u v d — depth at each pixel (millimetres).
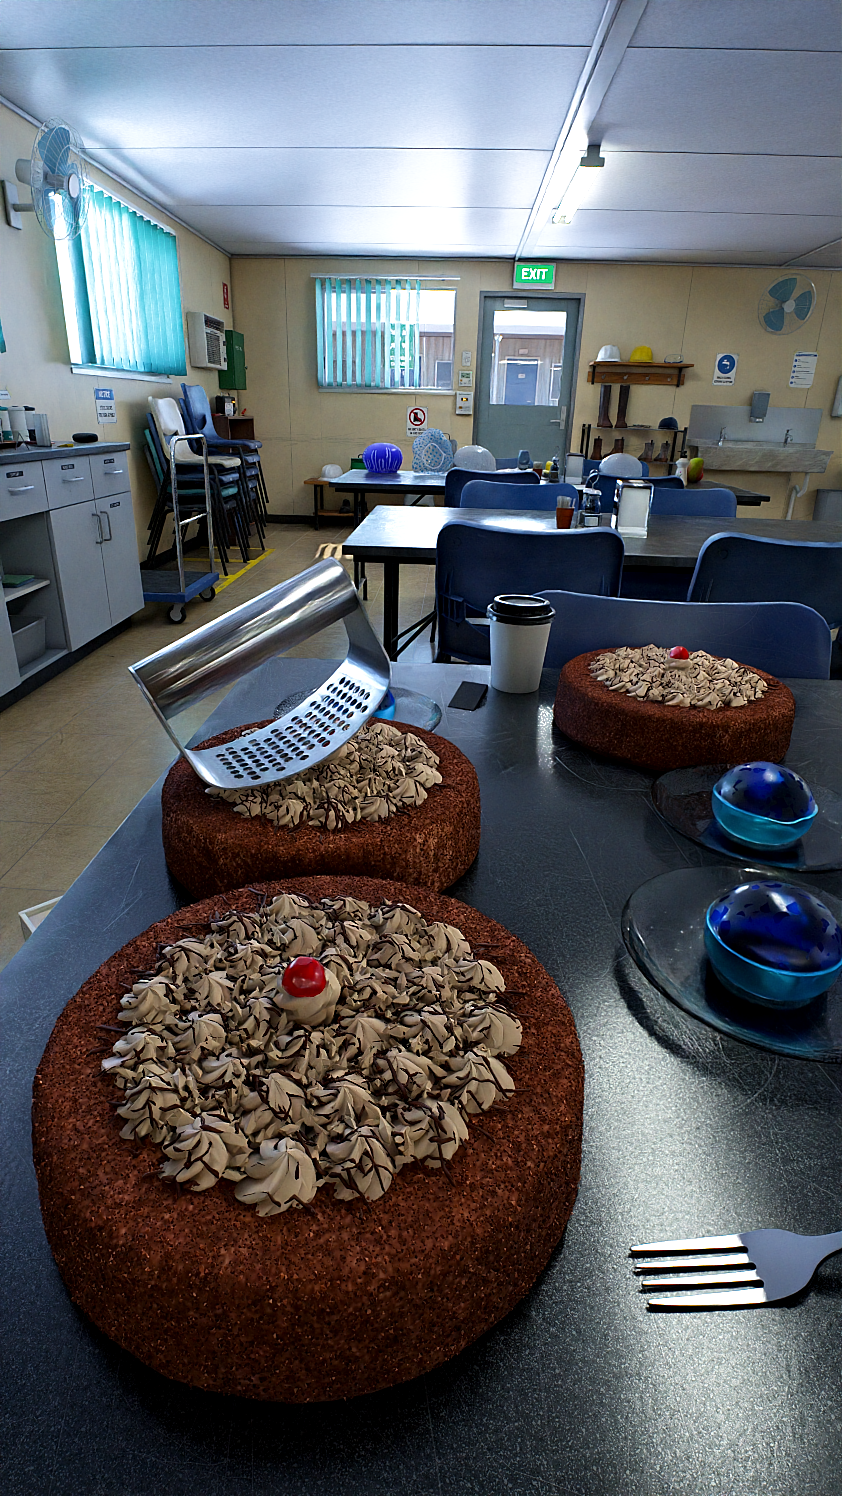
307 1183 264
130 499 3603
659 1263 297
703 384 6763
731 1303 284
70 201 3686
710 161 3858
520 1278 276
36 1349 266
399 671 984
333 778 544
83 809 2110
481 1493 233
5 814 2073
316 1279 238
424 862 503
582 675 803
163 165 4148
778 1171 338
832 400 6749
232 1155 274
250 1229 252
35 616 2996
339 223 5384
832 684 978
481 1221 257
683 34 2575
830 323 6503
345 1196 261
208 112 3386
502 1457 241
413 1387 259
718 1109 369
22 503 2694
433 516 2465
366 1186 262
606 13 2421
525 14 2481
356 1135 271
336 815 501
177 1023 325
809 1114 367
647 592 2828
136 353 4569
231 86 3104
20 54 2828
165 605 4297
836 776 722
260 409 7075
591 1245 306
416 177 4280
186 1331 243
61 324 3863
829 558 1662
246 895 426
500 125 3467
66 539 3019
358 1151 268
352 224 5405
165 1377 260
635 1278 294
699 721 696
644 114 3286
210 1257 242
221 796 527
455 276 6439
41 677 3025
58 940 475
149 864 556
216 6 2472
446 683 944
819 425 6840
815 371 6663
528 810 646
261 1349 240
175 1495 230
